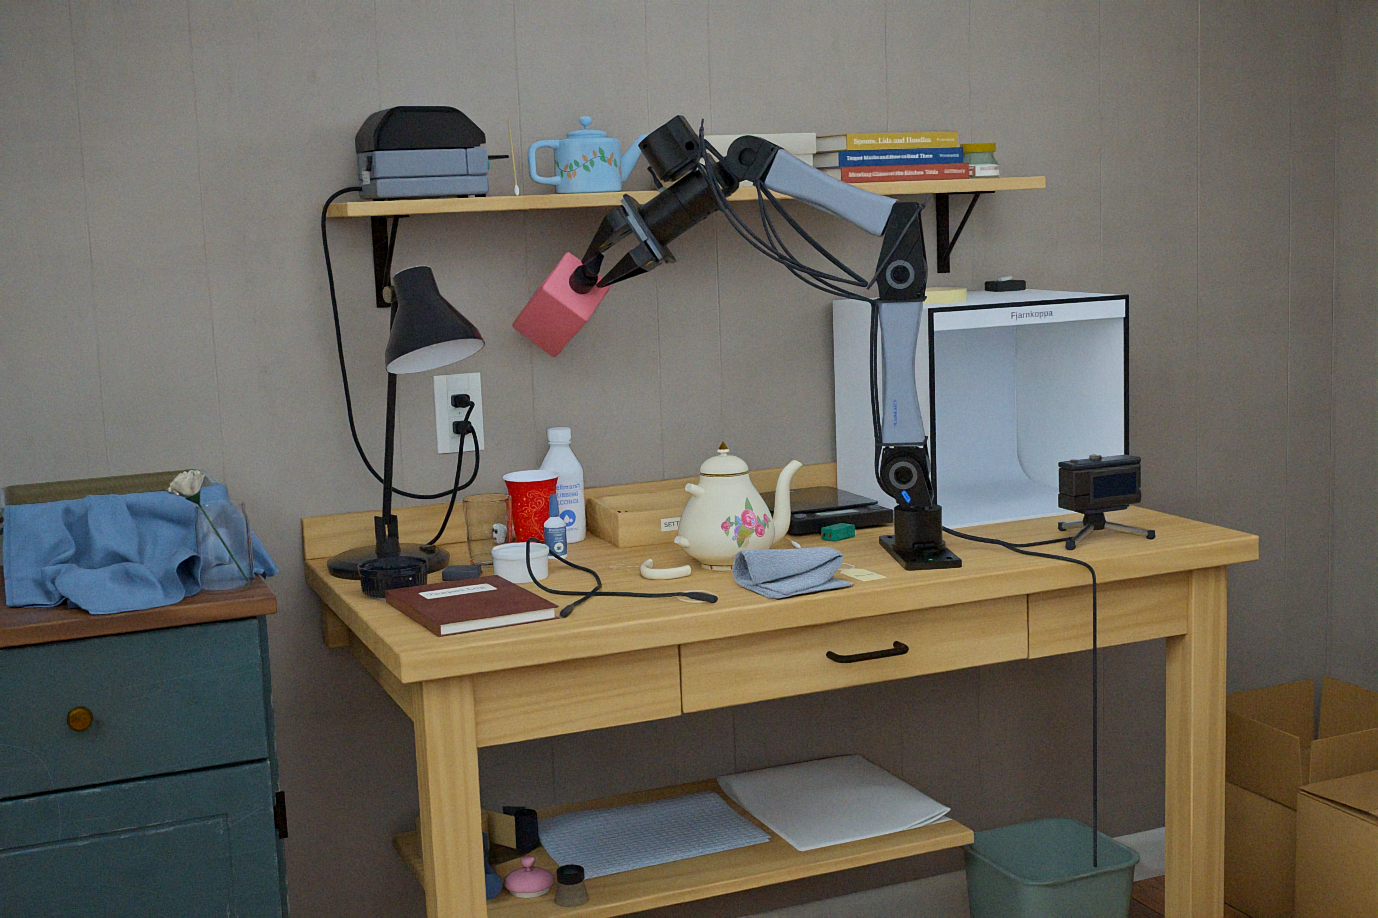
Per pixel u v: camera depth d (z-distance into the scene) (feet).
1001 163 9.302
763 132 8.746
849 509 8.360
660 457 8.749
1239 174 9.918
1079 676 9.919
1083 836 8.623
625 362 8.613
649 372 8.669
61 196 7.508
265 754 6.867
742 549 7.407
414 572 7.191
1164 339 9.857
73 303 7.582
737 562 7.203
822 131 8.871
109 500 6.997
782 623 6.904
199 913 6.843
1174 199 9.765
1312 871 8.914
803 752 9.280
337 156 7.944
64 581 6.688
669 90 8.525
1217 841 8.041
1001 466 9.378
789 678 7.089
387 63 7.979
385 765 8.392
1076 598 7.600
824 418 9.080
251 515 7.996
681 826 8.341
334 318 7.811
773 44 8.707
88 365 7.638
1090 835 8.568
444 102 8.104
